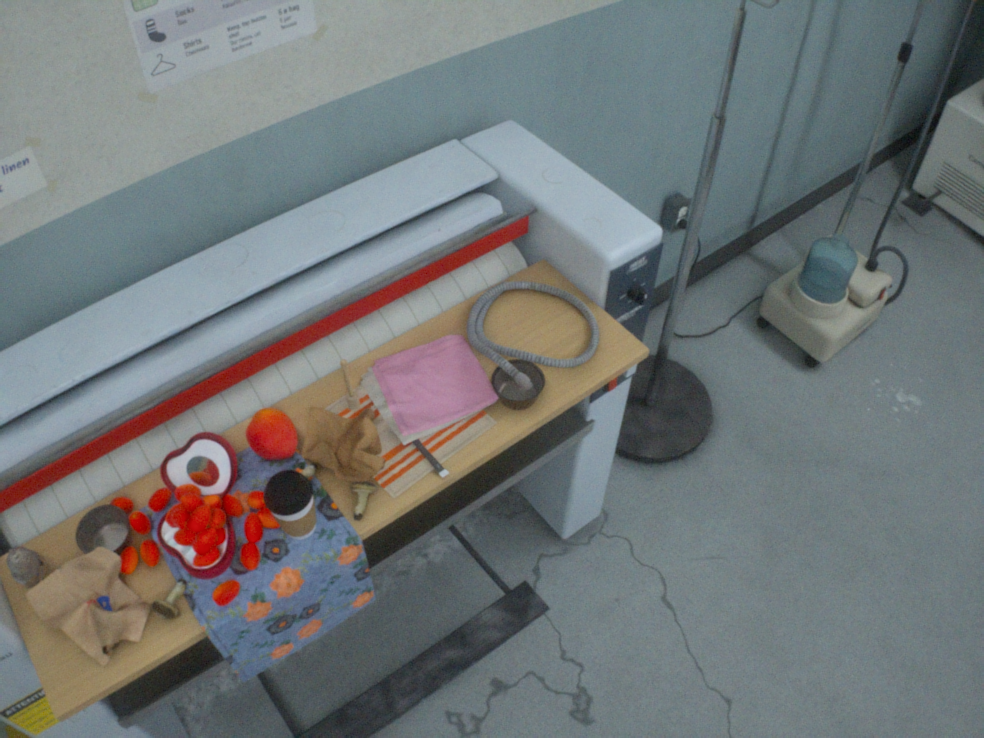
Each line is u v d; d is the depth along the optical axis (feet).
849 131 9.411
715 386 8.091
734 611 6.469
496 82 5.159
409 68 4.631
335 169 4.772
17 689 3.247
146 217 4.112
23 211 3.596
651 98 6.357
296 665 6.127
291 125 4.359
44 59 3.206
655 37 5.884
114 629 3.040
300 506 3.269
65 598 3.243
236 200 4.440
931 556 6.756
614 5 5.374
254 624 3.396
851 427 7.747
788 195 9.373
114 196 3.901
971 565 6.673
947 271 9.355
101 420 3.655
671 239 8.119
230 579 3.378
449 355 4.222
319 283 4.189
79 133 3.553
